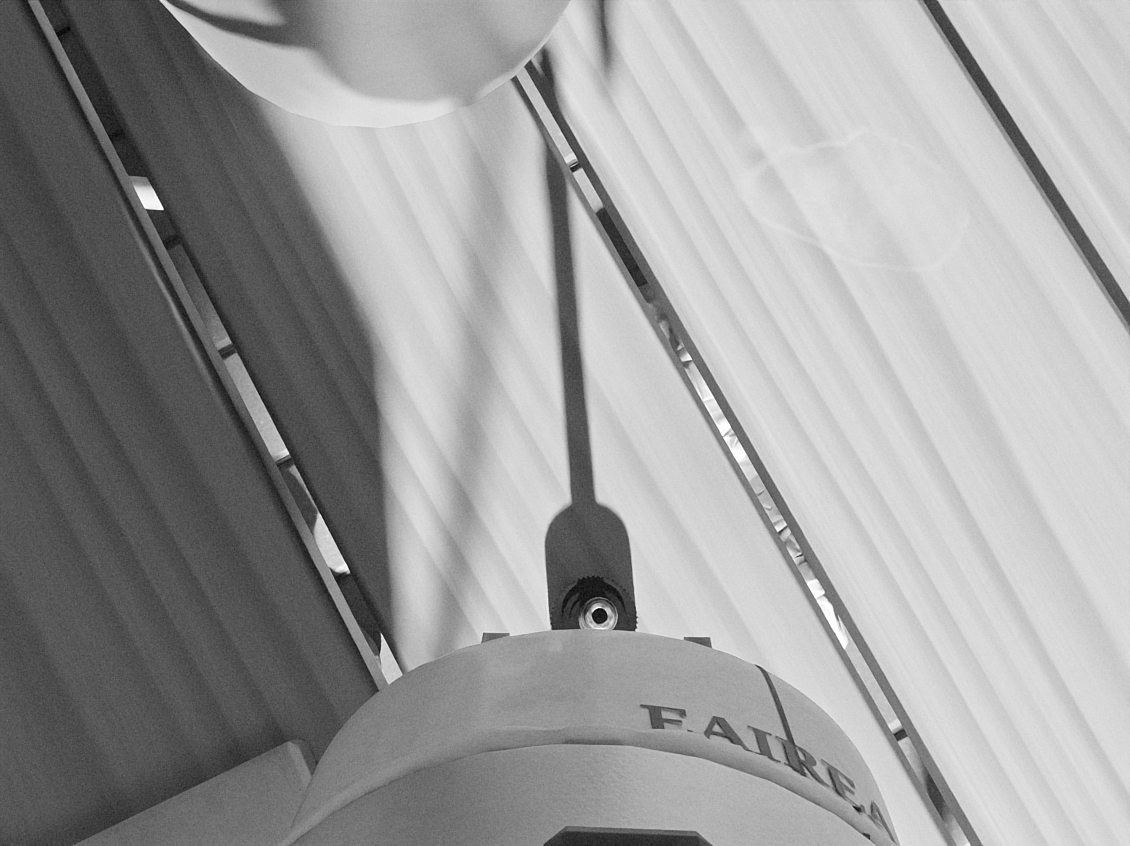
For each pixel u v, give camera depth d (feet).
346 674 0.832
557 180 0.884
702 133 0.889
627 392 0.860
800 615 0.835
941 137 0.887
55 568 0.845
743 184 0.883
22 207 0.885
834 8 0.903
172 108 0.895
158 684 0.832
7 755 0.826
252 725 0.827
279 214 0.882
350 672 0.832
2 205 0.885
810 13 0.902
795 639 0.833
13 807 0.820
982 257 0.873
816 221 0.878
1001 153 0.884
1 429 0.860
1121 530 0.842
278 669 0.833
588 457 0.853
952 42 0.941
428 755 0.374
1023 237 0.875
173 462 0.855
